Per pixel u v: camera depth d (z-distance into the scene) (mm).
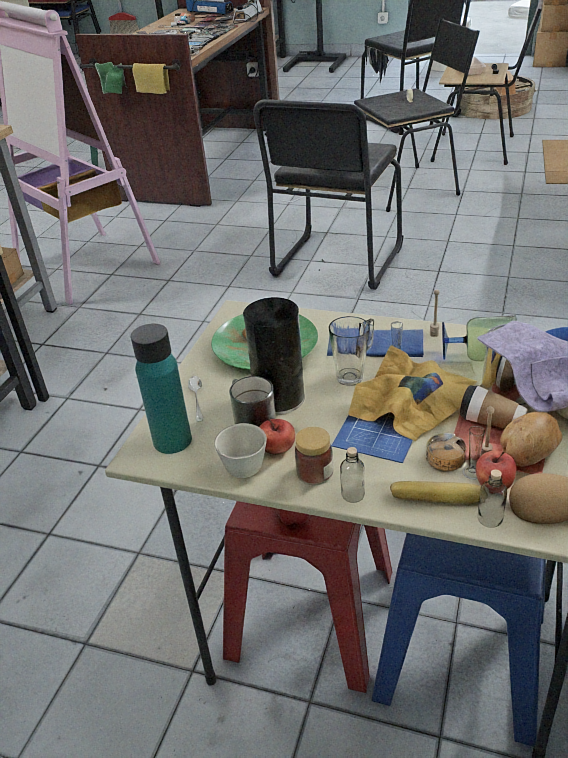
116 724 1721
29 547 2172
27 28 2899
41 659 1872
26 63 3017
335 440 1326
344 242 3595
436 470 1251
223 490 1250
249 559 1617
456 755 1610
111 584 2041
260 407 1297
